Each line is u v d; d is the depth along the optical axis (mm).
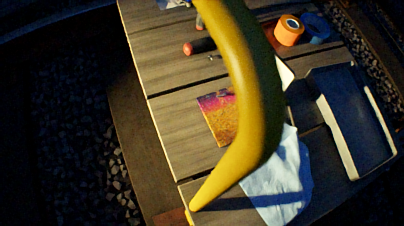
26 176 859
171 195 912
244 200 575
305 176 604
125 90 1069
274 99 133
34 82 1113
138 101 1054
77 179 960
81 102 1104
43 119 1039
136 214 926
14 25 1170
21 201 812
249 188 586
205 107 661
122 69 1110
